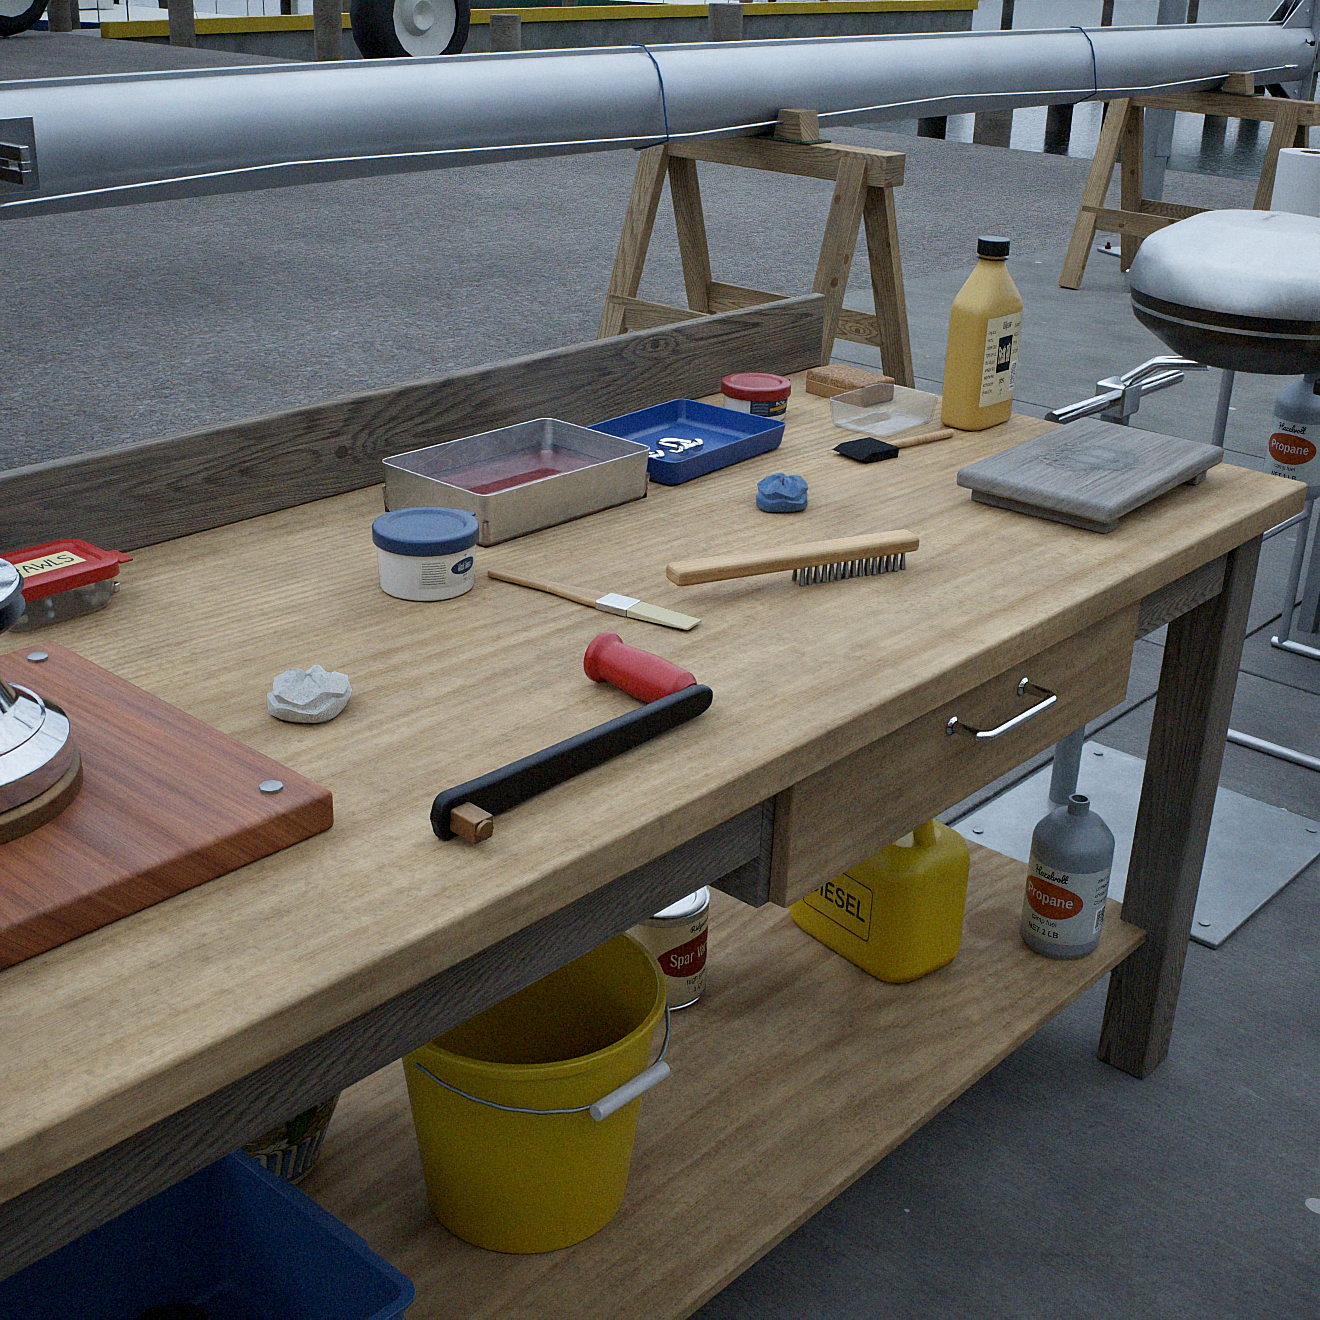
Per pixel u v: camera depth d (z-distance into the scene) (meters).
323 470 1.776
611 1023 1.708
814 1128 1.789
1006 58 5.418
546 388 1.986
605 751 1.248
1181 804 2.075
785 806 1.364
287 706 1.293
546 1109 1.512
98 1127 0.896
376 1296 1.390
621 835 1.167
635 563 1.643
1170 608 1.860
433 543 1.508
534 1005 1.738
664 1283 1.579
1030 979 2.053
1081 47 5.746
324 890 1.087
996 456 1.875
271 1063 1.036
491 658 1.427
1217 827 2.843
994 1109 2.170
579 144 4.111
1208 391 5.564
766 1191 1.698
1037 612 1.560
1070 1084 2.221
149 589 1.544
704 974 1.995
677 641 1.472
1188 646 2.008
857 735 1.361
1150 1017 2.194
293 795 1.137
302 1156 1.655
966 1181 2.044
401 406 1.830
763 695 1.377
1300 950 2.528
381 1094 1.817
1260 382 5.702
